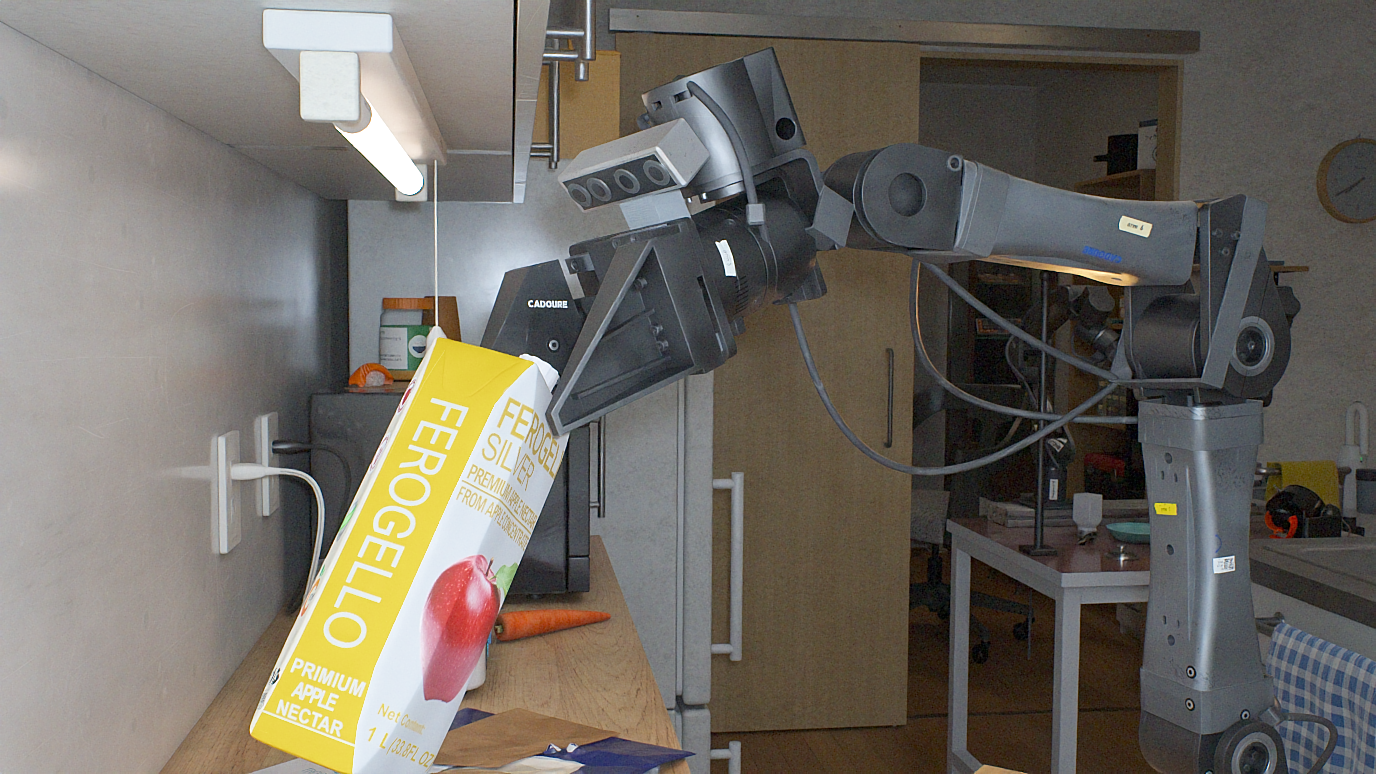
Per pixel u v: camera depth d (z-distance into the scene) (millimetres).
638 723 1225
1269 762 827
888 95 3748
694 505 2259
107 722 949
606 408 586
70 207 871
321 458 1646
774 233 685
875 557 3844
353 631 531
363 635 529
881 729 3880
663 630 2267
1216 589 817
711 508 2267
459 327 2007
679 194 667
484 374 574
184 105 1081
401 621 530
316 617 537
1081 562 2571
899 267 3790
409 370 1849
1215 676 821
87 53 854
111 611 958
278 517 1644
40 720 815
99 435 931
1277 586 2130
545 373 603
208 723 1217
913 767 3566
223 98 1041
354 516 554
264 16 712
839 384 3790
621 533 2244
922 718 3984
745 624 3803
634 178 645
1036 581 2604
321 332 2020
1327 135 4000
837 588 3834
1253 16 3938
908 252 777
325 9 716
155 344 1078
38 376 812
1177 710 839
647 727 1214
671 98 673
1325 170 3967
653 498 2248
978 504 4522
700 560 2267
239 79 949
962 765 3010
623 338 605
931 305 6686
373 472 564
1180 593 832
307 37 715
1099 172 5976
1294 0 3952
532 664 1420
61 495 852
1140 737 873
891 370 3761
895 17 3782
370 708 519
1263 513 3074
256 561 1502
